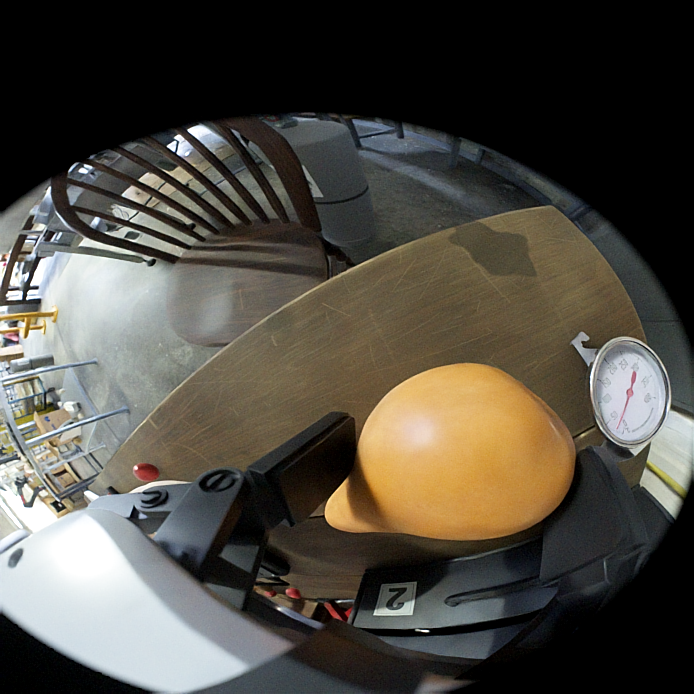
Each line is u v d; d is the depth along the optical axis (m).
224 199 0.197
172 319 0.464
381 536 0.131
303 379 0.100
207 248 0.360
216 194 0.176
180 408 0.133
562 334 0.051
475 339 0.069
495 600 0.053
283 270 0.351
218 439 0.134
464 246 0.050
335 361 0.092
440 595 0.084
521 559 0.074
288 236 0.306
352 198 0.276
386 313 0.076
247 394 0.113
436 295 0.066
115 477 0.250
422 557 0.131
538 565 0.059
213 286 0.408
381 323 0.079
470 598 0.058
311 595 0.262
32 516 2.143
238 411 0.119
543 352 0.058
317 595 0.256
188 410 0.132
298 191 0.162
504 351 0.066
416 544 0.125
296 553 0.177
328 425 0.063
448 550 0.120
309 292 0.082
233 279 0.388
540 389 0.065
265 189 0.165
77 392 1.184
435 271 0.061
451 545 0.116
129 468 0.210
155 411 0.144
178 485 0.053
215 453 0.140
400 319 0.076
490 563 0.089
